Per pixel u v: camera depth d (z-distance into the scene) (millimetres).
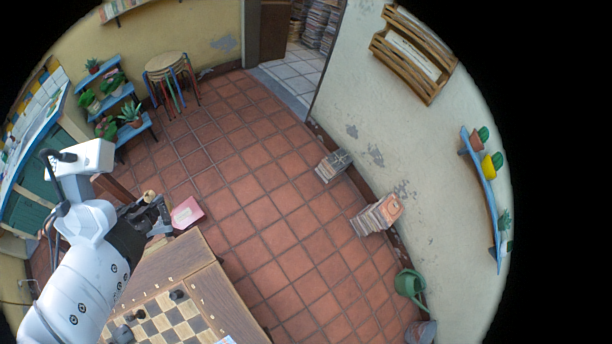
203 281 542
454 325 653
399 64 439
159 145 1497
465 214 537
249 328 511
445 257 774
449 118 409
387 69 574
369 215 1122
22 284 872
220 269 551
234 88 1658
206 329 508
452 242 689
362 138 1085
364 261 1281
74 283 108
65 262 118
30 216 931
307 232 1332
